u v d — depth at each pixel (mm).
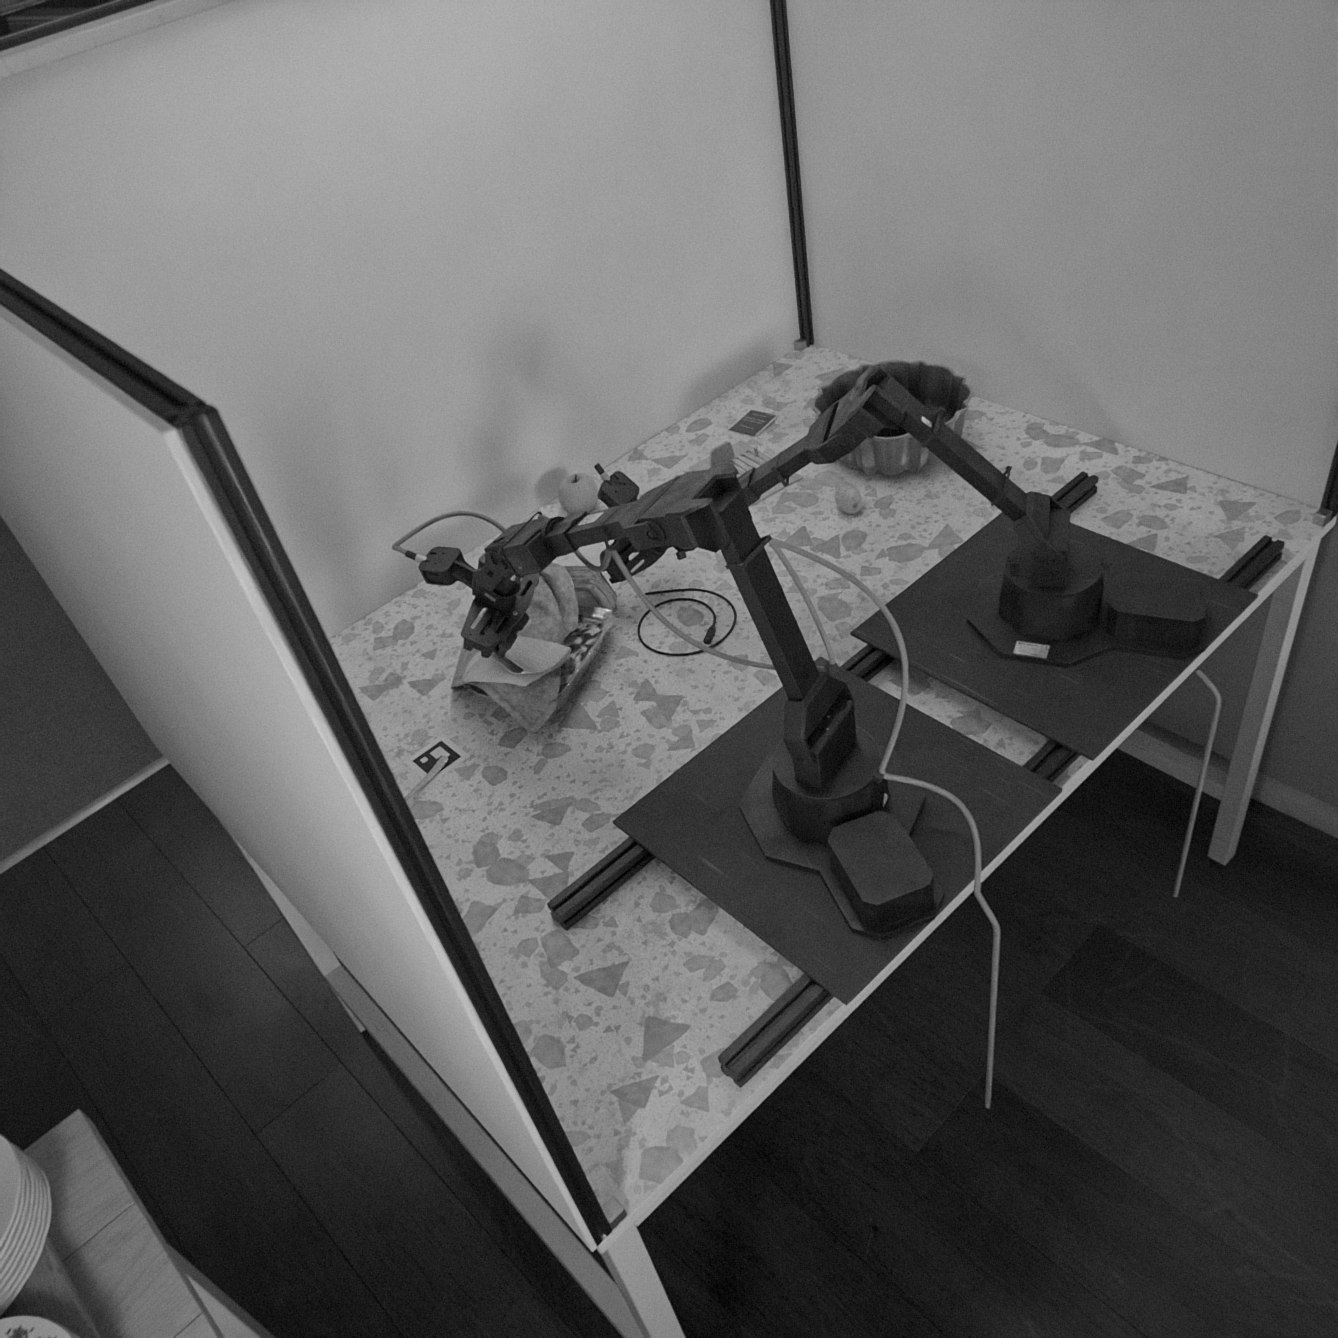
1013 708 1447
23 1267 1093
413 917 731
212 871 2630
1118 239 1685
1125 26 1510
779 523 1875
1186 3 1439
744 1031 1189
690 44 1820
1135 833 2302
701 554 1847
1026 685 1472
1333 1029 1949
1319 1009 1979
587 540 1272
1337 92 1371
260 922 2498
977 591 1606
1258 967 2052
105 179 1354
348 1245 1951
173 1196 2067
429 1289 1877
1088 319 1798
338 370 1655
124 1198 1228
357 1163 2056
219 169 1433
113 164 1353
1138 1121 1890
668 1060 1212
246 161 1450
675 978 1283
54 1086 2277
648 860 1402
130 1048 2314
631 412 2071
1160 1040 1984
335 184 1538
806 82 1947
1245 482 1753
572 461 2027
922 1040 2054
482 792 1540
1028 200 1759
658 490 1214
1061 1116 1916
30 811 2879
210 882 2607
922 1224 1828
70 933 2563
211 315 1503
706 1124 1154
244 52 1395
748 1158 1950
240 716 809
